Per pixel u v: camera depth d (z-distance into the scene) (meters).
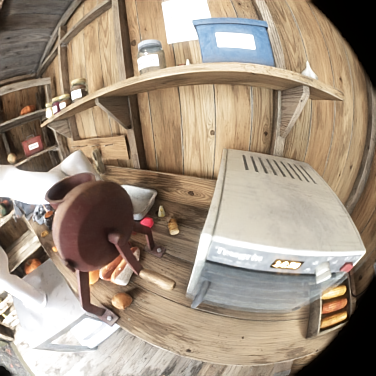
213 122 0.457
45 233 0.499
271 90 0.280
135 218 0.558
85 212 0.155
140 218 0.561
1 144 0.709
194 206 0.604
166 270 0.359
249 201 0.176
